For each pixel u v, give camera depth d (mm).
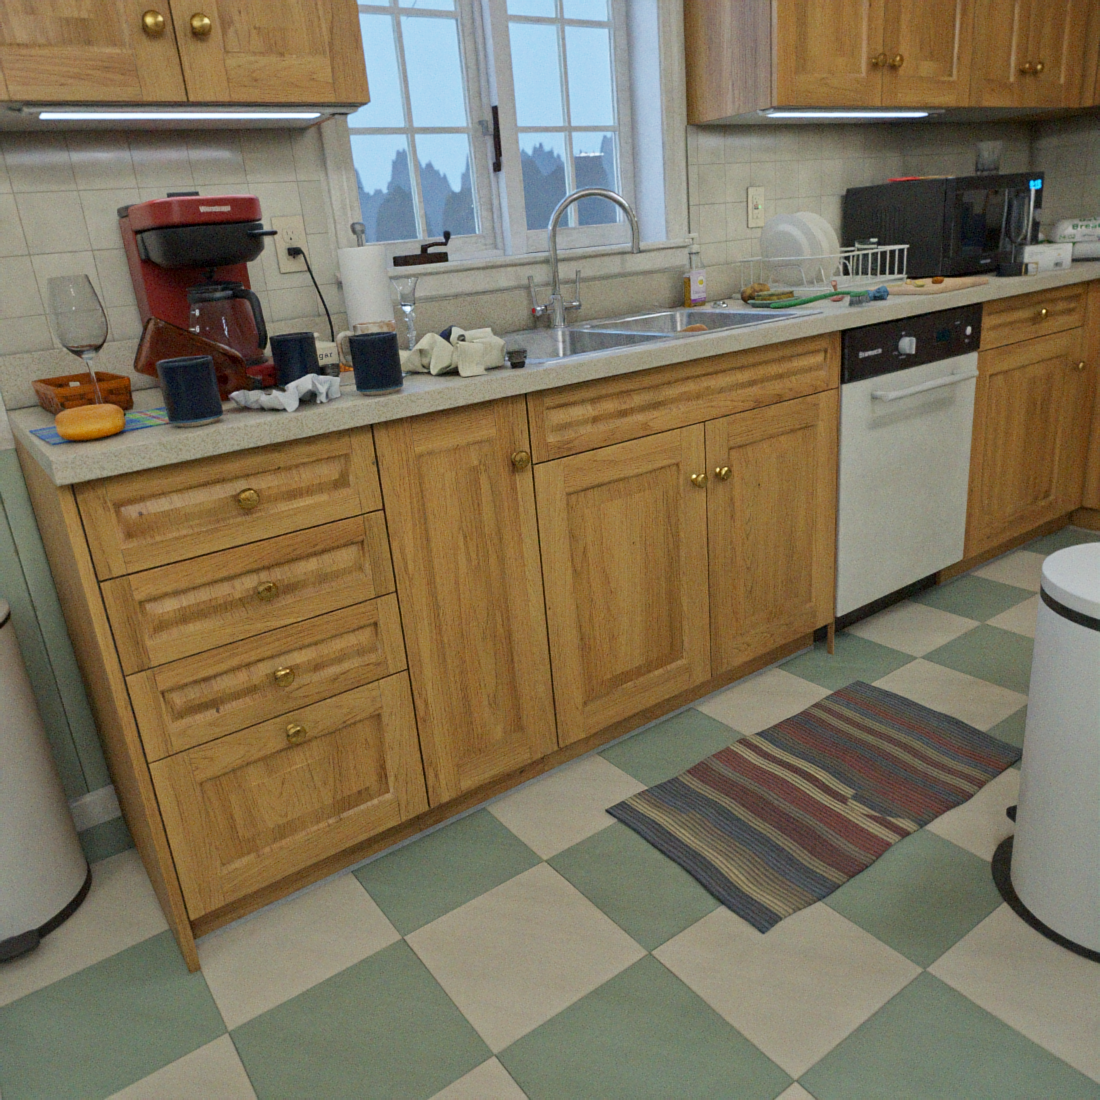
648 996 1395
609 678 1944
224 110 1530
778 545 2177
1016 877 1507
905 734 2016
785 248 2501
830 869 1619
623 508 1856
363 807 1651
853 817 1756
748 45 2249
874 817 1749
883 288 2278
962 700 2140
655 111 2438
